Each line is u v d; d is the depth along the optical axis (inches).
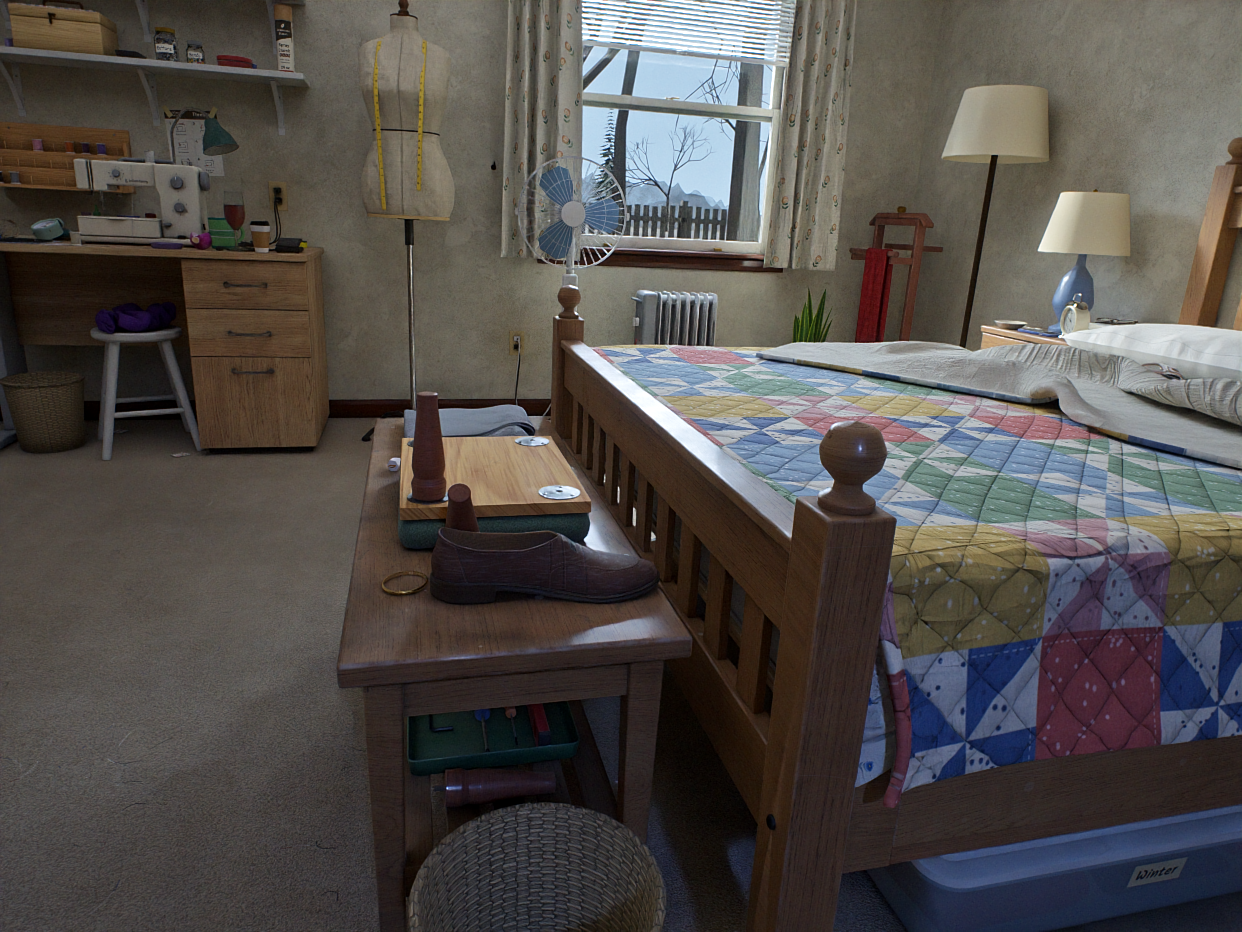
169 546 88.01
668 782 55.07
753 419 54.81
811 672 29.96
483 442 57.70
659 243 152.46
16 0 117.13
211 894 44.25
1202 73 102.18
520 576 39.83
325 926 42.67
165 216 114.95
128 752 55.17
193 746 56.13
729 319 158.66
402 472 50.19
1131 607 35.13
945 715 33.31
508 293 146.63
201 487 106.49
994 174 128.07
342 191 135.03
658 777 55.52
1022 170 132.62
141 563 83.59
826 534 28.47
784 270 158.58
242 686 63.37
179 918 42.67
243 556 86.52
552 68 134.61
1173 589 35.42
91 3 119.41
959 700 33.34
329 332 140.92
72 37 113.20
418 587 40.52
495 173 140.20
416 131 121.56
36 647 67.22
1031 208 130.91
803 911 33.43
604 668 38.95
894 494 40.54
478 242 142.79
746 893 46.23
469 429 65.97
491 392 151.08
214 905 43.57
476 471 51.15
